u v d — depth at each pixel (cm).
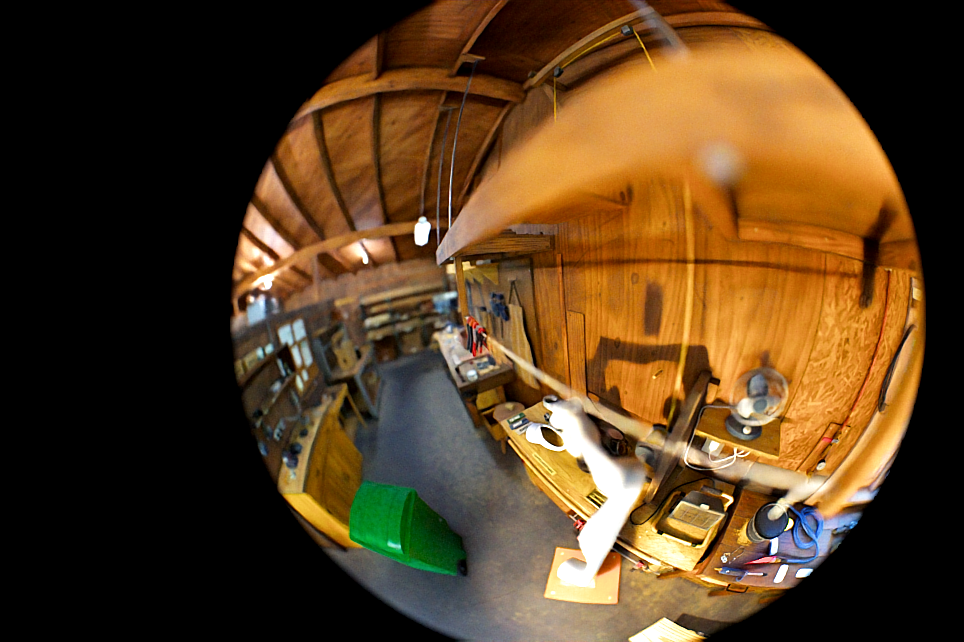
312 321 106.3
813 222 23.6
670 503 58.2
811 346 33.8
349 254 216.7
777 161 6.1
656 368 82.6
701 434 50.6
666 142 10.0
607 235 86.0
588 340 110.9
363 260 271.9
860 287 15.9
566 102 76.4
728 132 6.7
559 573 23.7
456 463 152.1
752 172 17.0
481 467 154.0
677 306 70.3
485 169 194.1
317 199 63.2
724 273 54.6
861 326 16.5
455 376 175.1
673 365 76.1
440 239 372.6
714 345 61.9
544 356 151.3
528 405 206.9
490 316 221.3
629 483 33.0
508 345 197.1
